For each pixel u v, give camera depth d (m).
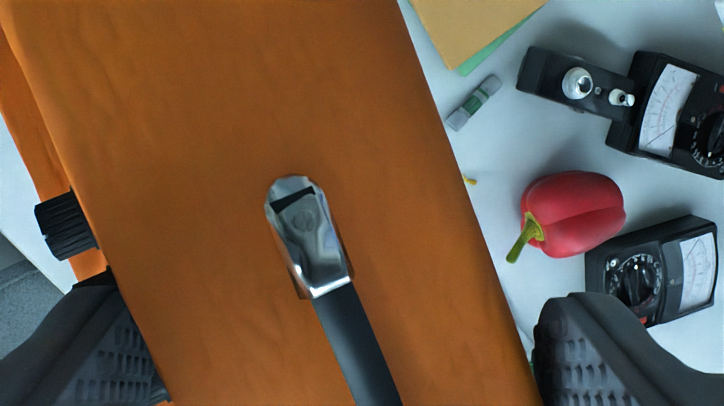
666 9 0.674
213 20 0.093
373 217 0.101
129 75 0.090
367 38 0.099
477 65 0.612
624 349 0.097
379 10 0.099
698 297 0.748
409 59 0.101
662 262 0.713
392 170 0.101
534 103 0.651
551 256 0.641
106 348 0.100
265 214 0.096
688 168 0.694
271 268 0.097
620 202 0.634
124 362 0.106
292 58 0.096
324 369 0.100
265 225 0.096
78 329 0.099
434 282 0.104
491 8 0.594
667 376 0.088
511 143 0.654
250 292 0.096
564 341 0.112
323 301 0.097
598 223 0.618
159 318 0.093
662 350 0.098
